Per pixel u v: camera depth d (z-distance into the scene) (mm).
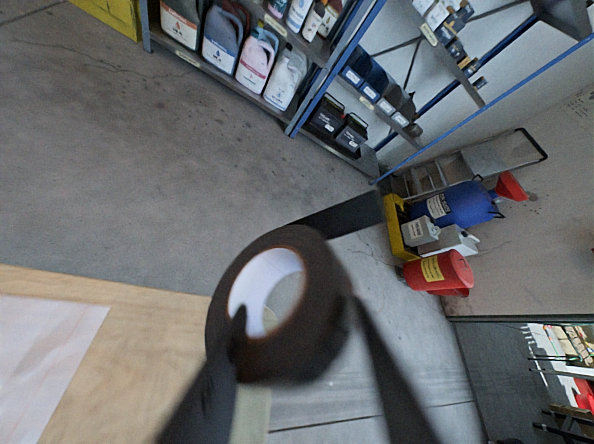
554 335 3418
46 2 938
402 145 2032
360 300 104
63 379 136
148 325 171
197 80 1266
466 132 1851
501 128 1789
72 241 657
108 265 681
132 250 734
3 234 584
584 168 1336
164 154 949
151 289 182
